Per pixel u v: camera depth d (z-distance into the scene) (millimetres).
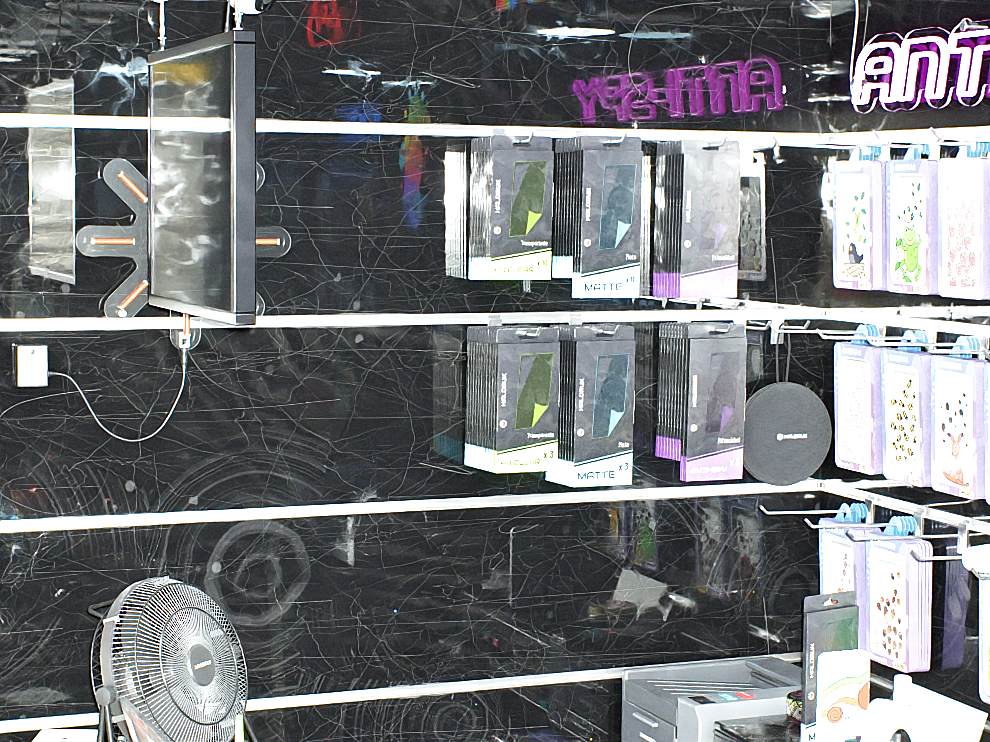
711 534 3276
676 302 3217
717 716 2988
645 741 3138
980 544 2932
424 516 3085
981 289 2835
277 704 3029
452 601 3114
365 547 3053
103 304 2874
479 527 3121
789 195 3278
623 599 3226
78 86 2835
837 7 3263
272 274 2963
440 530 3097
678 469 3244
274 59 2938
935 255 2968
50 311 2846
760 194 3258
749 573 3309
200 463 2946
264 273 2959
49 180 2831
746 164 3239
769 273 3276
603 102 3140
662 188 3153
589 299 3159
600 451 3064
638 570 3231
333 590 3040
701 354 3108
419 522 3083
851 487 3256
